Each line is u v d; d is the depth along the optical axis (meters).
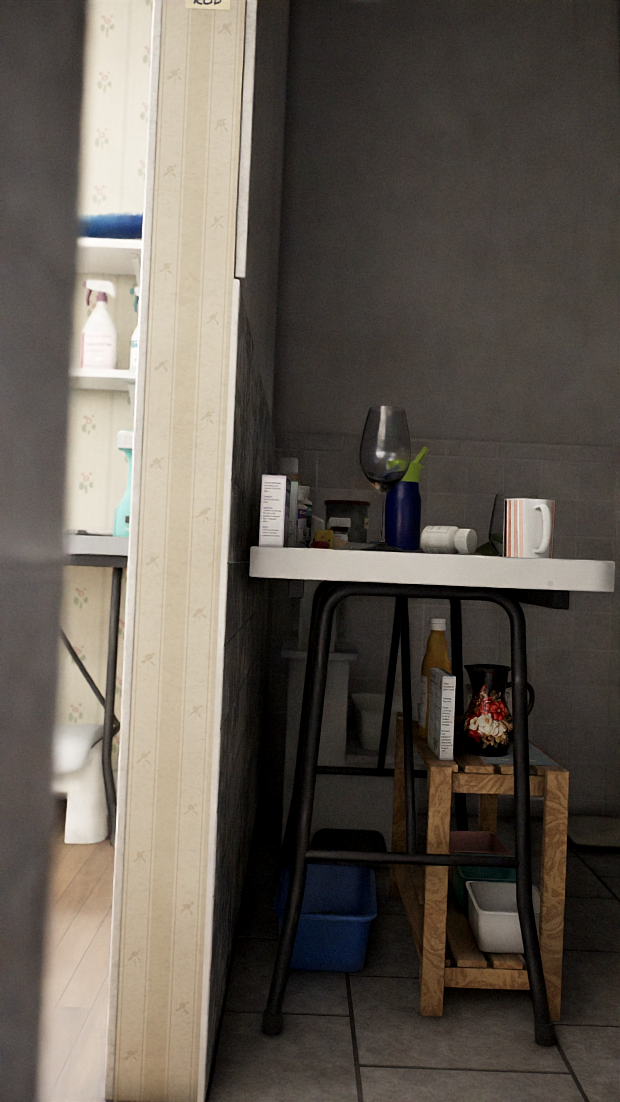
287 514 1.494
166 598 1.320
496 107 2.957
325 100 2.953
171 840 1.315
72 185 0.399
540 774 1.625
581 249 2.953
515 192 2.954
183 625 1.320
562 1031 1.568
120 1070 1.310
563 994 1.705
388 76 2.956
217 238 1.328
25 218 0.337
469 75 2.958
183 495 1.322
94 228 2.715
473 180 2.953
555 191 2.955
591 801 2.919
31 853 0.381
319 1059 1.447
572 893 2.242
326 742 2.477
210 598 1.321
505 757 1.702
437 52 2.958
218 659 1.320
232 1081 1.376
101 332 2.797
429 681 1.829
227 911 1.626
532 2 2.963
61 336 0.393
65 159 0.387
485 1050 1.496
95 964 1.746
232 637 1.481
